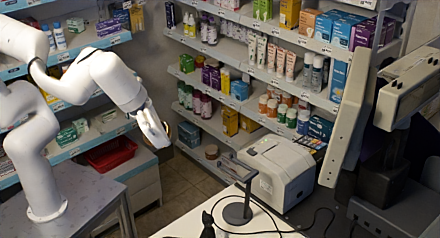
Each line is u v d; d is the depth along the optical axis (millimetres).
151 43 2542
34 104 1238
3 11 1636
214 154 2752
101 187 1456
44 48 1001
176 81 2796
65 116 2320
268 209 1271
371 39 1534
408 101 979
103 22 1974
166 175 2895
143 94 982
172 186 2801
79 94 933
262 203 1288
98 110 2394
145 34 2488
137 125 2307
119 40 2024
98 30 1970
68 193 1437
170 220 2550
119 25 2031
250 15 1965
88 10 2167
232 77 2510
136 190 2415
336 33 1621
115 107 2415
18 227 1316
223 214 1254
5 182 1924
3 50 995
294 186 1217
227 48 2250
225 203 1307
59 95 945
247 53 2189
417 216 1125
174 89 2811
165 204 2664
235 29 2266
